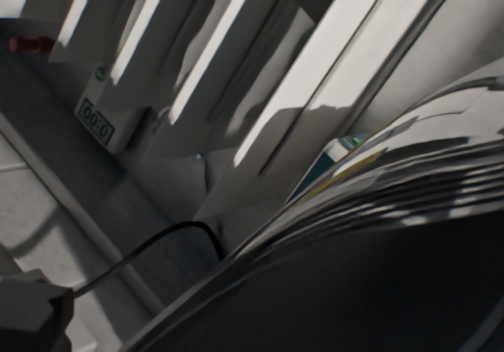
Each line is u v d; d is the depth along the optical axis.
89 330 0.571
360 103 0.562
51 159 0.686
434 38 0.525
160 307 0.608
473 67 0.511
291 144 0.523
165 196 0.709
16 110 0.720
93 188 0.684
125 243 0.645
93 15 0.580
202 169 0.675
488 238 0.128
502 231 0.121
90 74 0.749
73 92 0.769
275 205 0.631
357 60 0.497
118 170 0.731
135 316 0.610
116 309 0.605
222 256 0.670
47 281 0.548
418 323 0.124
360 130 0.571
